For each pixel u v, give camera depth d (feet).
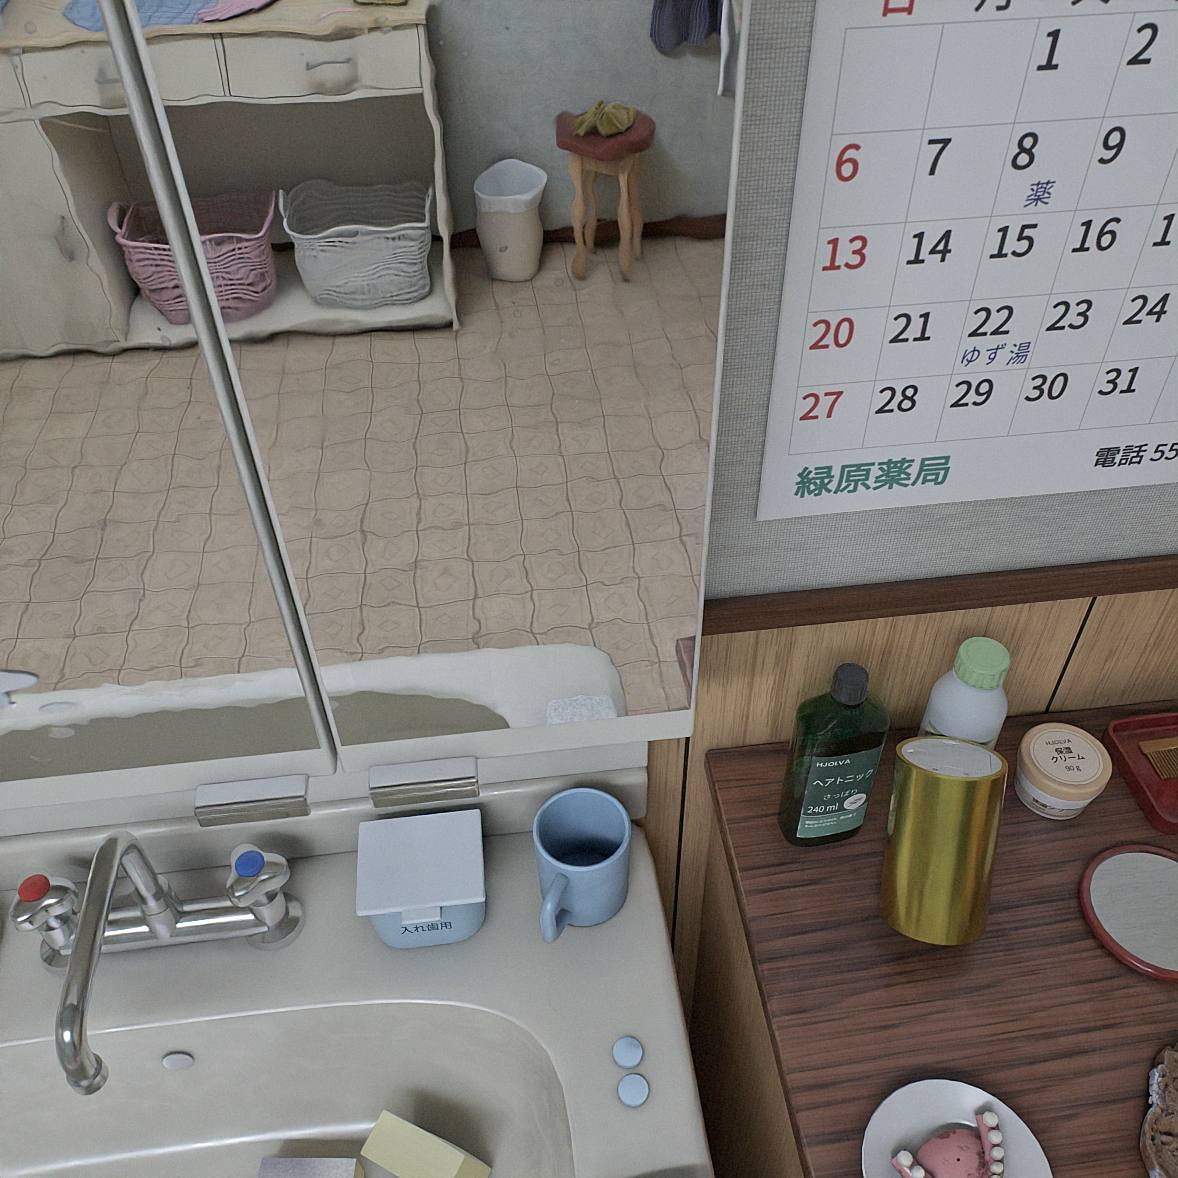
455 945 2.856
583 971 2.799
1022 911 2.676
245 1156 2.972
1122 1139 2.295
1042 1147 2.286
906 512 2.534
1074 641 2.947
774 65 1.804
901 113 1.878
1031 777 2.801
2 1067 2.748
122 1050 2.772
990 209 2.022
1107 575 2.717
